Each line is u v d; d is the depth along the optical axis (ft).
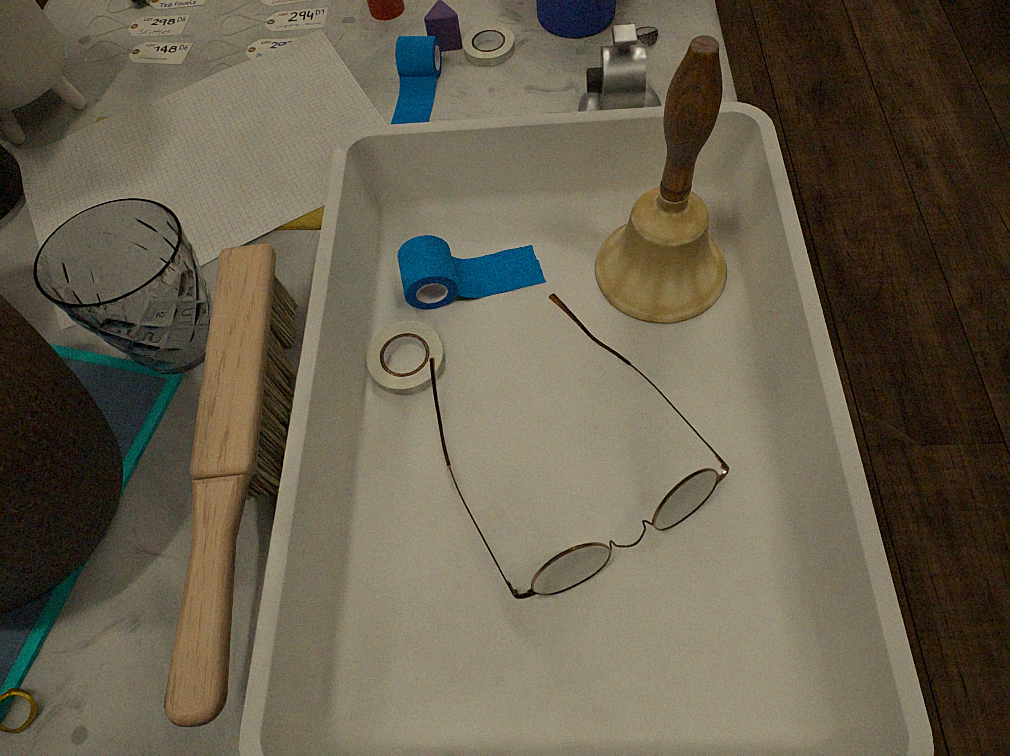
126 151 1.935
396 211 1.561
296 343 1.591
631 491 1.212
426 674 1.099
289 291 1.664
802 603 1.098
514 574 1.162
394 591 1.165
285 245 1.734
